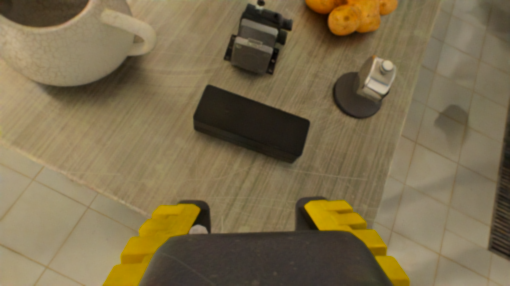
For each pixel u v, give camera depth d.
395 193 1.230
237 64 0.358
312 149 0.346
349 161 0.349
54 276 0.942
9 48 0.262
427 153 1.318
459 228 1.226
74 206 1.016
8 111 0.304
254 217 0.310
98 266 0.970
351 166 0.347
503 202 1.300
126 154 0.309
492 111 1.457
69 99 0.318
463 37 1.588
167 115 0.330
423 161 1.302
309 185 0.331
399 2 0.448
